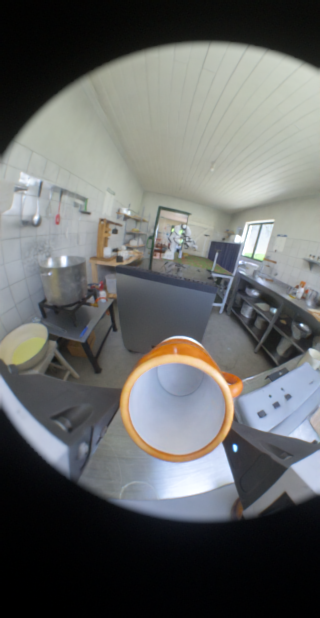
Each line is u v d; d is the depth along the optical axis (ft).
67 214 2.105
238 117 1.619
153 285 2.566
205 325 2.981
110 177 3.617
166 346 0.200
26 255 1.009
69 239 2.529
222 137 2.604
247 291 6.295
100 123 1.227
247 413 0.584
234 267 6.852
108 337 3.497
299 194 4.491
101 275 5.371
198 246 12.558
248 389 0.995
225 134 2.432
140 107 1.202
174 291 2.637
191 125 2.168
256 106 1.106
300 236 4.976
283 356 3.810
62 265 2.159
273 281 6.443
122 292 2.580
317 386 0.756
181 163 4.676
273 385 0.829
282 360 3.642
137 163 4.579
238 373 3.597
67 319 1.976
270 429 0.484
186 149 3.529
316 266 4.160
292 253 5.435
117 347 3.294
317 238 4.098
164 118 1.808
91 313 2.595
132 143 2.877
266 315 4.723
